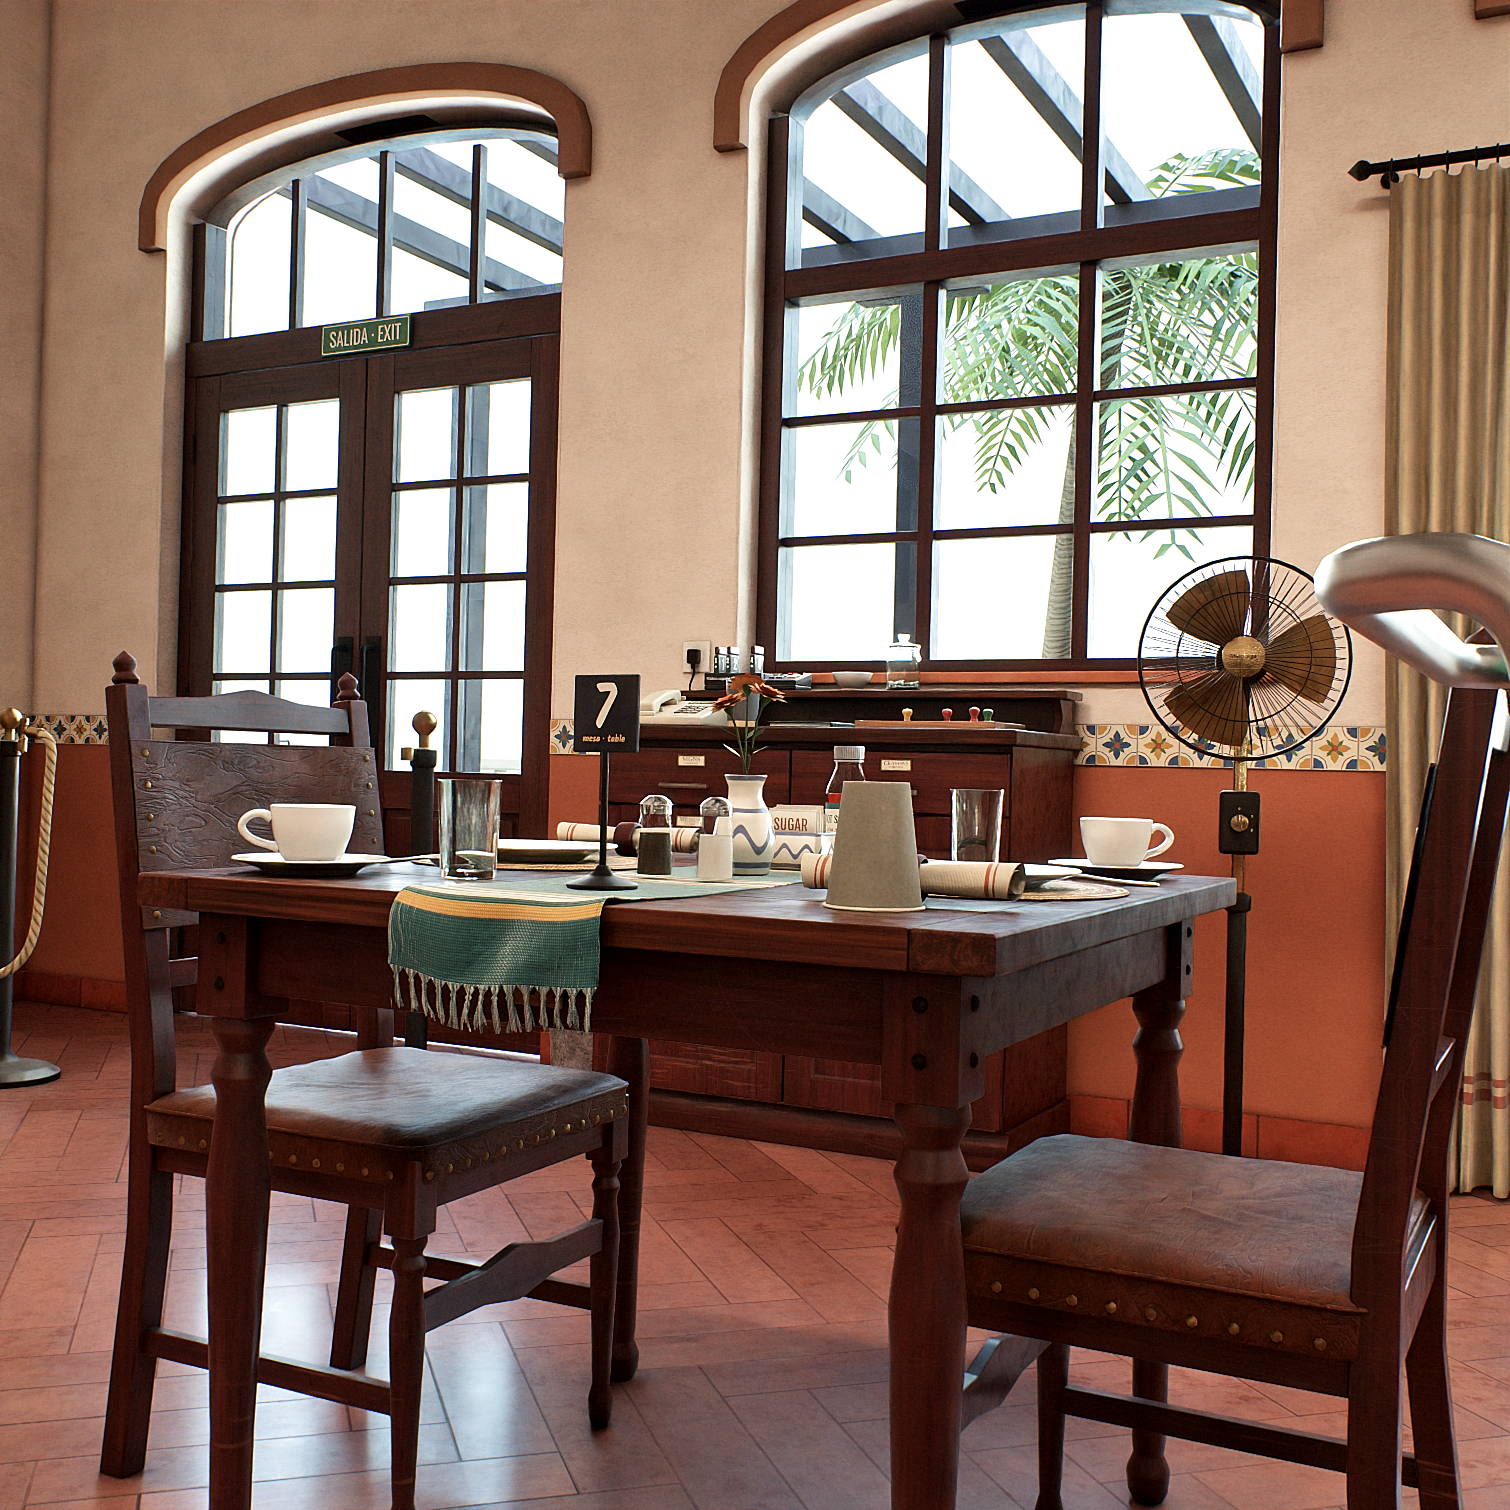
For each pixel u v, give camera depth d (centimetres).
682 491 453.7
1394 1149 129.9
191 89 544.8
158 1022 196.4
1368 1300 130.6
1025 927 128.9
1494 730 129.9
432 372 506.7
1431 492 352.9
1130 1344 140.2
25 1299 259.9
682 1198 330.7
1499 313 352.2
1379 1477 130.0
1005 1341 168.8
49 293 575.4
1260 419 392.0
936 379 433.3
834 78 449.7
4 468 564.1
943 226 435.6
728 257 448.2
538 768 485.5
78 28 570.9
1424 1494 166.2
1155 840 390.9
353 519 520.5
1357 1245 131.0
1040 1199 155.8
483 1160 187.5
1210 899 188.1
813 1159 366.8
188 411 555.2
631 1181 230.9
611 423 465.0
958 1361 129.9
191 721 207.8
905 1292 129.8
